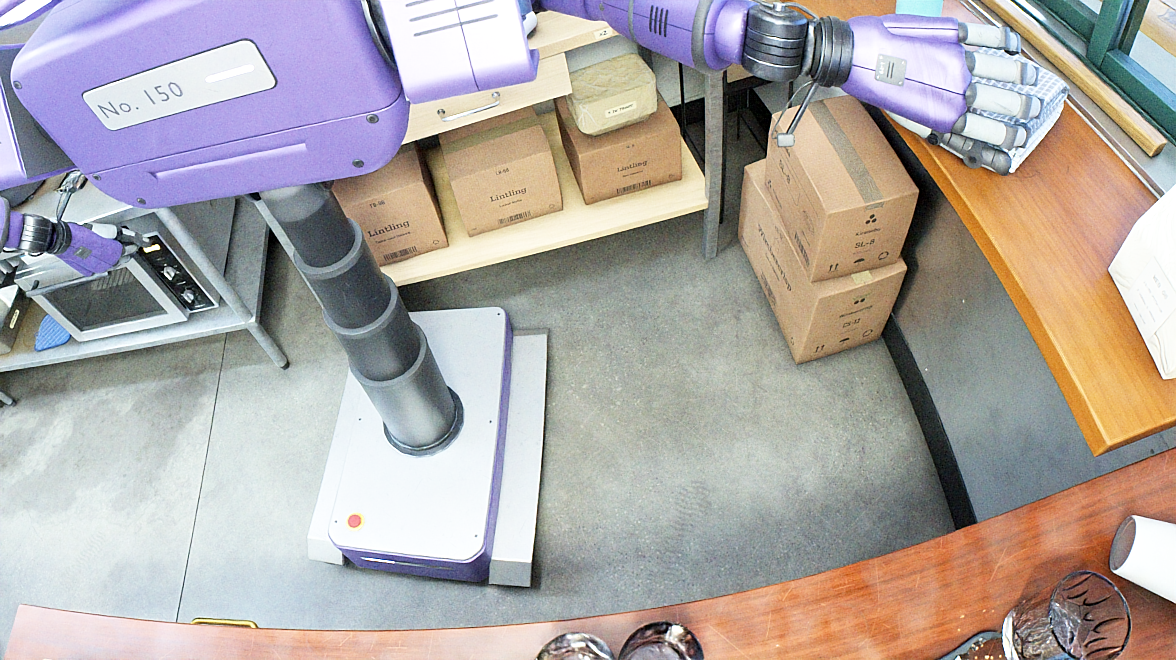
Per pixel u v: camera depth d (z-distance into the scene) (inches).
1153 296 7.58
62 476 93.14
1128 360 8.39
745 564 38.63
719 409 48.60
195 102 30.80
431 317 64.42
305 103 28.60
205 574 69.82
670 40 27.79
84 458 93.35
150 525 78.85
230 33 27.00
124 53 29.99
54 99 34.26
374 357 46.46
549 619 46.63
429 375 49.19
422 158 72.11
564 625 21.19
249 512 72.67
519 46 20.61
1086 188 12.15
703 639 17.30
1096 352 9.70
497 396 54.31
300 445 75.32
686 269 59.61
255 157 32.64
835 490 36.55
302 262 43.00
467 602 52.13
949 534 12.39
